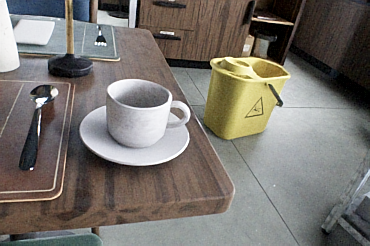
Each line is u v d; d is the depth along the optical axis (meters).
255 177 1.557
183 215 0.337
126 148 0.372
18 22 0.735
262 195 1.445
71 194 0.303
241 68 1.620
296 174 1.640
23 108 0.412
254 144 1.831
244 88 1.616
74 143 0.374
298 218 1.353
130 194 0.317
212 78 1.763
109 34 0.774
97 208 0.295
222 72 1.614
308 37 3.666
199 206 0.336
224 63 1.661
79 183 0.318
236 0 2.489
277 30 3.046
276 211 1.368
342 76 3.154
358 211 1.220
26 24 0.712
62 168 0.326
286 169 1.664
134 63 0.644
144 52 0.717
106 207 0.298
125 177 0.338
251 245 1.180
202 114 2.049
